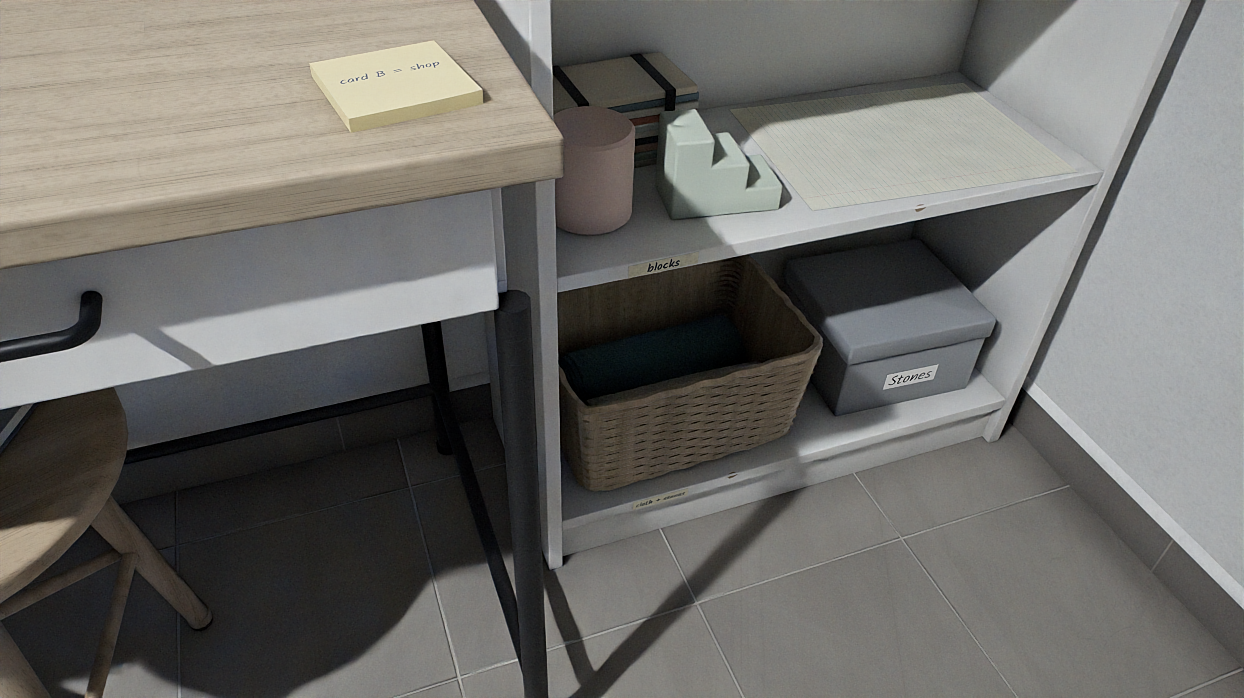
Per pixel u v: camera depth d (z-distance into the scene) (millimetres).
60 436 709
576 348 1265
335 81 507
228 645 1076
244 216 449
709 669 1071
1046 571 1190
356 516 1223
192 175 444
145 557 954
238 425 1167
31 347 448
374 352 1228
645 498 1146
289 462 1285
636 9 1028
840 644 1101
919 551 1207
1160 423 1142
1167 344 1108
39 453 696
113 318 493
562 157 493
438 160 467
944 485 1295
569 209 907
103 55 542
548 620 1114
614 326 1269
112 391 755
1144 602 1159
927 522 1244
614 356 1212
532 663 867
